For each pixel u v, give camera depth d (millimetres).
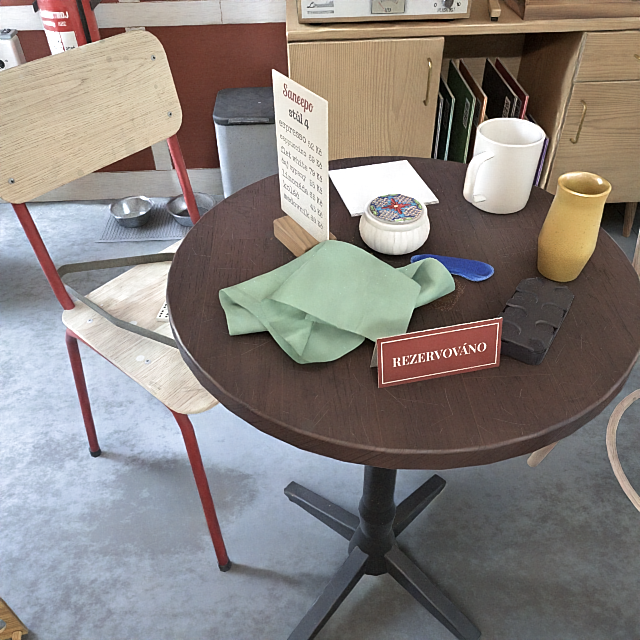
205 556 1211
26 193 965
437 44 1521
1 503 1309
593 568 1179
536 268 688
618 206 2166
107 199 2265
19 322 1752
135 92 1059
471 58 1967
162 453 1400
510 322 592
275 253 719
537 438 516
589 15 1518
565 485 1318
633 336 602
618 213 2131
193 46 1922
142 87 1067
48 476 1358
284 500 1302
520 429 519
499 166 729
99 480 1348
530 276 677
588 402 540
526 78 1930
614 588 1149
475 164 713
